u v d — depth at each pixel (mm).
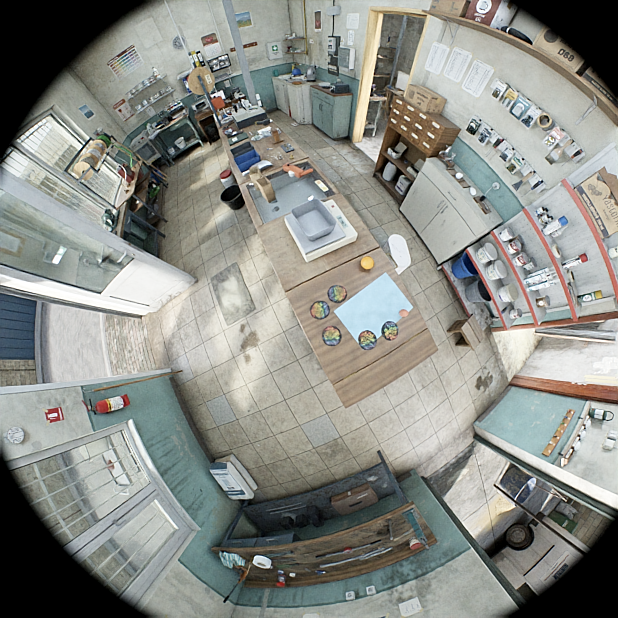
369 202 2068
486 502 1220
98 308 1040
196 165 2310
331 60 1191
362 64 1008
